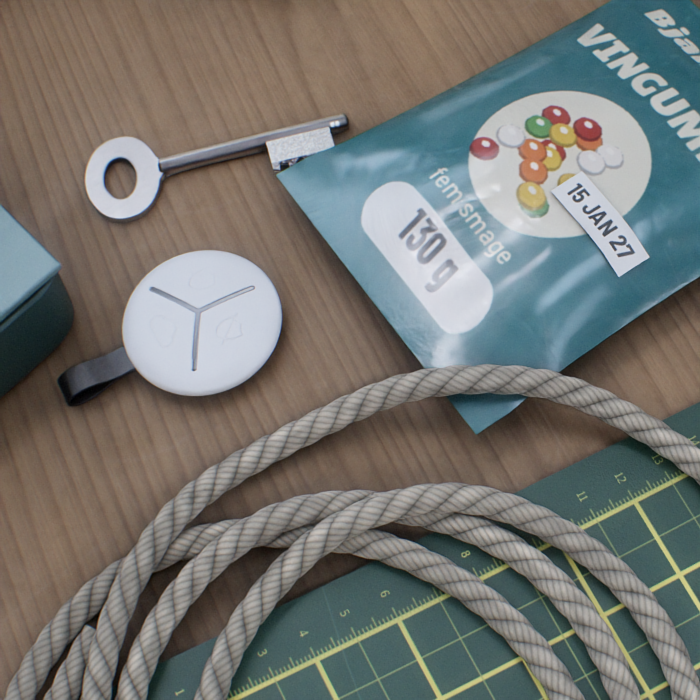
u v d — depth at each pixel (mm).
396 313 399
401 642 362
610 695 353
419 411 399
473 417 385
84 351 400
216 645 350
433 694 356
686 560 380
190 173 433
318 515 367
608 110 422
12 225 376
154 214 425
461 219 403
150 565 355
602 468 391
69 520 374
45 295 373
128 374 397
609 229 401
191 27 463
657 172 413
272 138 436
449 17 472
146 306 397
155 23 463
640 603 364
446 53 464
